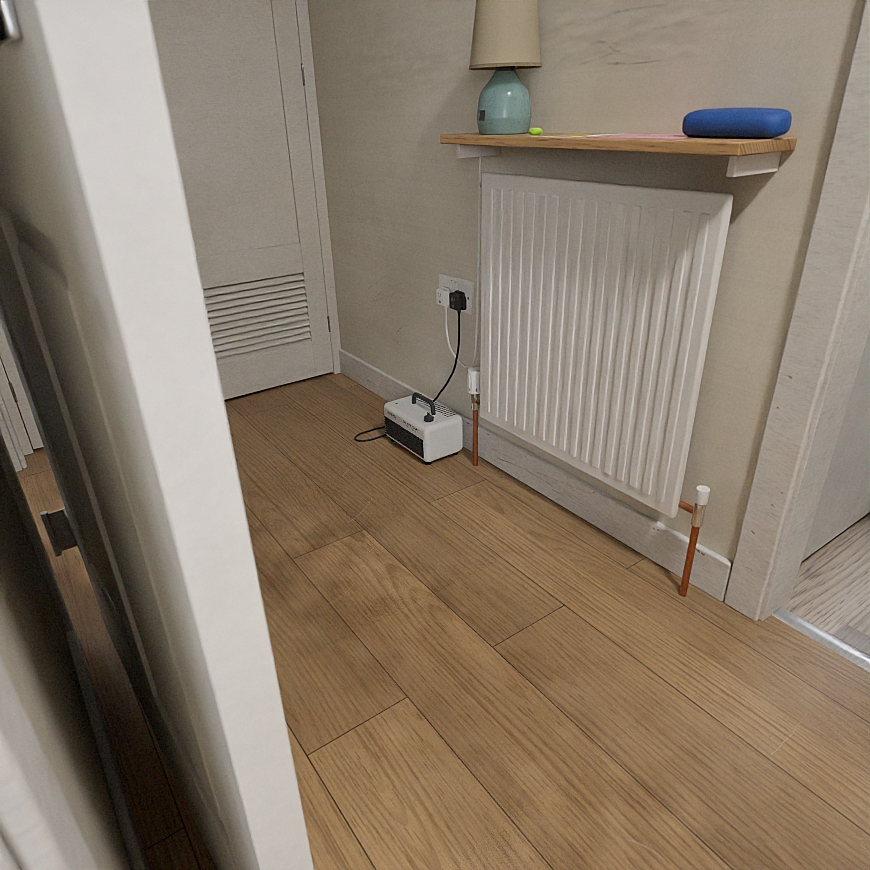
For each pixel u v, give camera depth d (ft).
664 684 3.664
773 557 3.847
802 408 3.436
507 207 4.525
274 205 6.910
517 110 4.137
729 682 3.665
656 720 3.453
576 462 4.718
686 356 3.687
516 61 3.959
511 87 4.100
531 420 4.981
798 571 4.507
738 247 3.517
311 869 1.704
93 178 0.858
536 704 3.564
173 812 3.065
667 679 3.695
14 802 0.792
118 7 0.811
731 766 3.204
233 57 6.172
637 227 3.704
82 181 0.854
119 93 0.843
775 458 3.645
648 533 4.602
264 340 7.381
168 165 0.908
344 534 5.035
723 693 3.599
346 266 7.282
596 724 3.440
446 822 2.989
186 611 1.259
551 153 4.395
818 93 2.994
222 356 7.160
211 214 6.571
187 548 1.140
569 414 4.632
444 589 4.432
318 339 7.777
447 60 4.967
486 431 5.886
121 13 0.815
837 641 3.904
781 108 3.141
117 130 0.856
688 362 3.698
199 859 2.869
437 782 3.167
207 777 2.006
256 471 5.951
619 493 4.793
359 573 4.607
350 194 6.750
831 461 4.067
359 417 6.937
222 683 1.297
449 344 5.966
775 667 3.753
